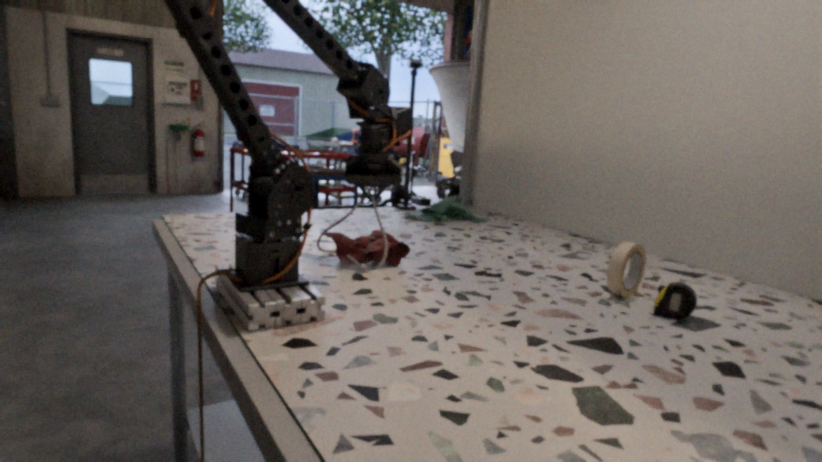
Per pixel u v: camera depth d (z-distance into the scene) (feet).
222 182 25.691
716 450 1.715
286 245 2.693
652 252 4.635
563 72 5.401
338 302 2.902
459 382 2.076
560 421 1.837
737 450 1.721
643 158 4.666
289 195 2.678
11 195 20.205
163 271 12.554
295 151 2.870
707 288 3.668
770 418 1.940
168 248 3.831
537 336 2.600
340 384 1.998
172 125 22.923
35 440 5.936
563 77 5.405
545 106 5.639
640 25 4.622
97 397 6.922
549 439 1.723
